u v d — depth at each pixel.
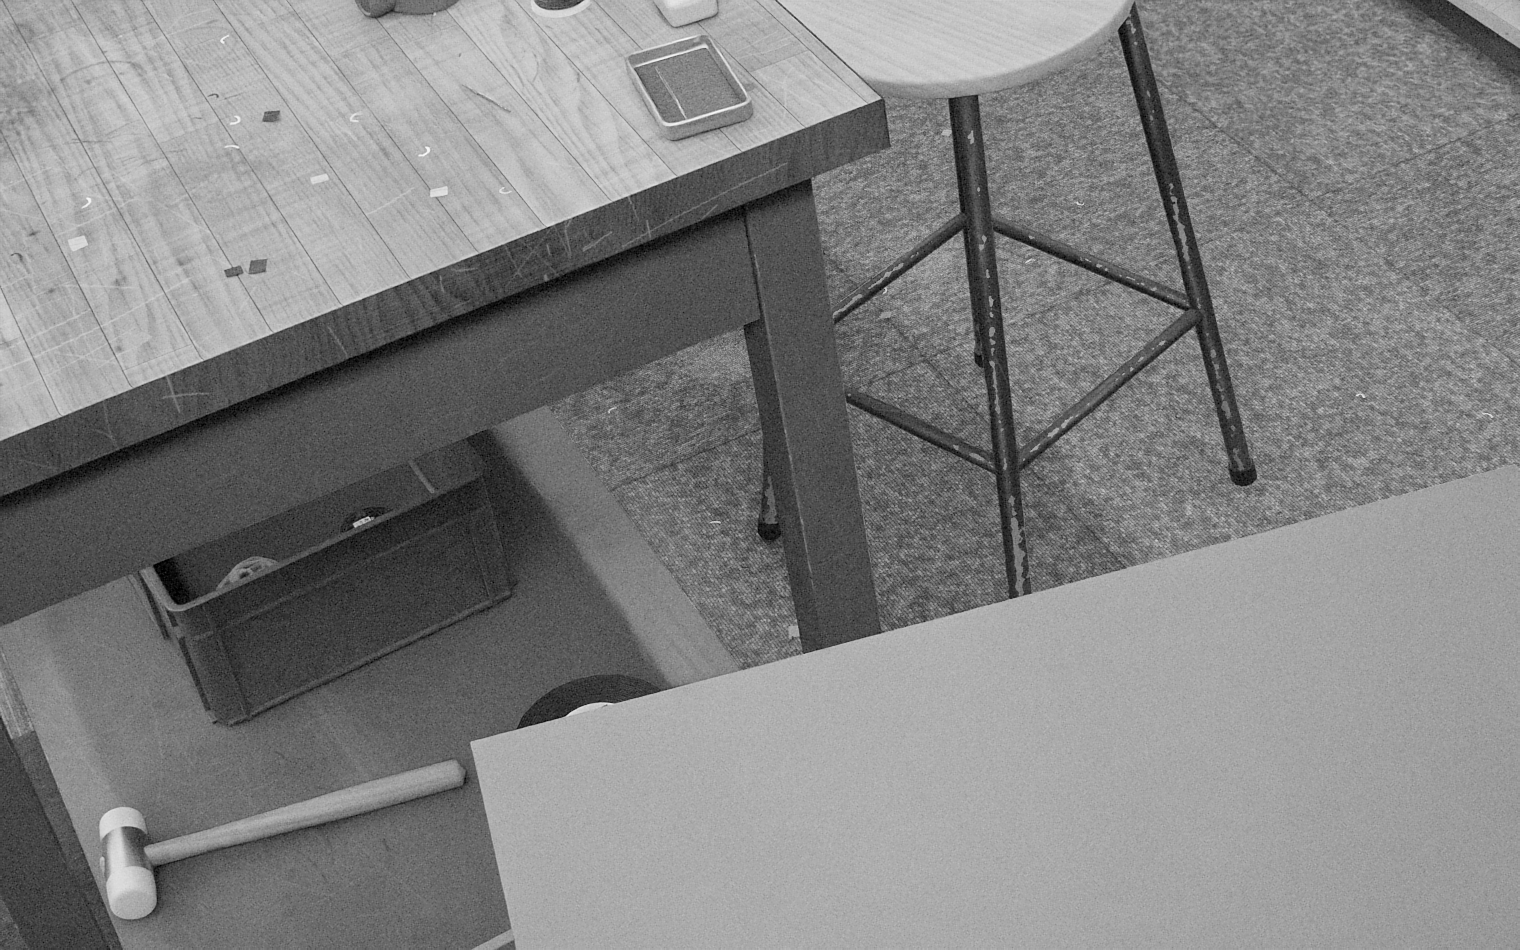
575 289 1.750
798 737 1.315
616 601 2.392
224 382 1.613
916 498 2.746
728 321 1.823
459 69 1.814
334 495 2.554
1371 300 2.893
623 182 1.681
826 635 2.029
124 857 2.176
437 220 1.677
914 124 3.275
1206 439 2.755
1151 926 1.196
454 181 1.708
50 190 1.769
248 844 2.224
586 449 2.879
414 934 2.124
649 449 2.865
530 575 2.434
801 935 1.219
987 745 1.294
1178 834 1.235
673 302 1.792
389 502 2.535
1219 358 2.589
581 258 1.680
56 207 1.752
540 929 1.243
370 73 1.826
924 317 2.976
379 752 2.286
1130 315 2.930
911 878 1.236
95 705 2.379
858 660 1.350
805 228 1.801
